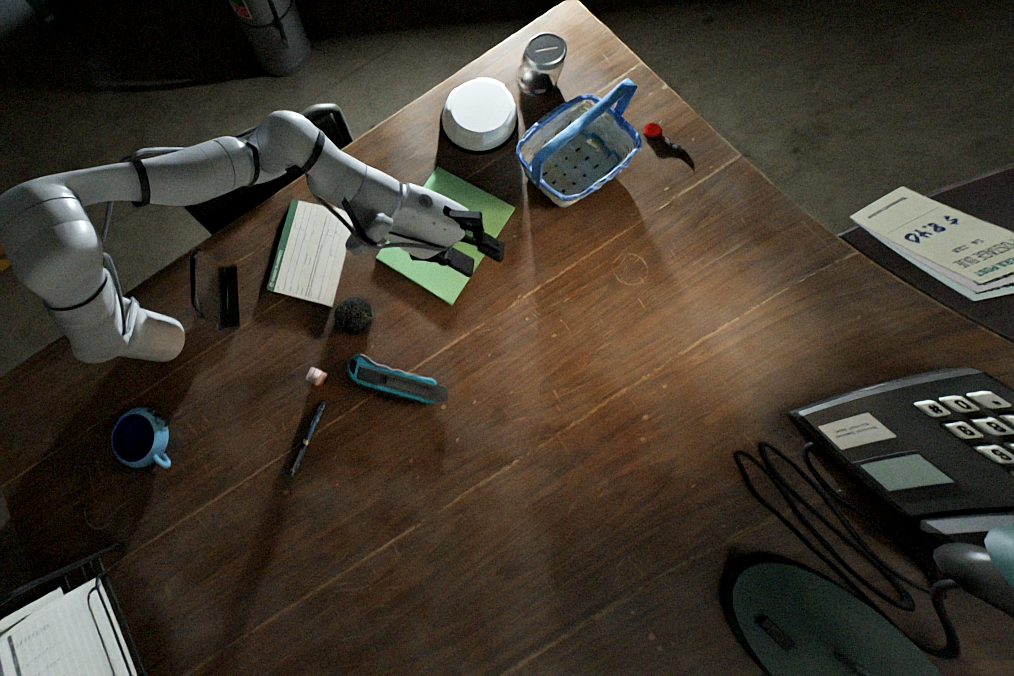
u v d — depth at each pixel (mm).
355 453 1169
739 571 982
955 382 986
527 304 1178
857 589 972
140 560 1199
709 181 1169
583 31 1314
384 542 1113
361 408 1190
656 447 1062
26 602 1151
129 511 1231
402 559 1099
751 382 1060
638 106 1241
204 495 1208
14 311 2306
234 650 1116
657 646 991
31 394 1353
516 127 1279
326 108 1345
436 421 1153
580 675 1000
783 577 969
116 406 1302
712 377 1074
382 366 1183
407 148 1325
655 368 1098
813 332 1064
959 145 1801
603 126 1177
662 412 1075
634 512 1042
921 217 1121
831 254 1092
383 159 1330
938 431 974
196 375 1282
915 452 969
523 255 1206
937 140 1812
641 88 1250
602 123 1176
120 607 1182
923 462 965
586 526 1051
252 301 1302
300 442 1197
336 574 1116
